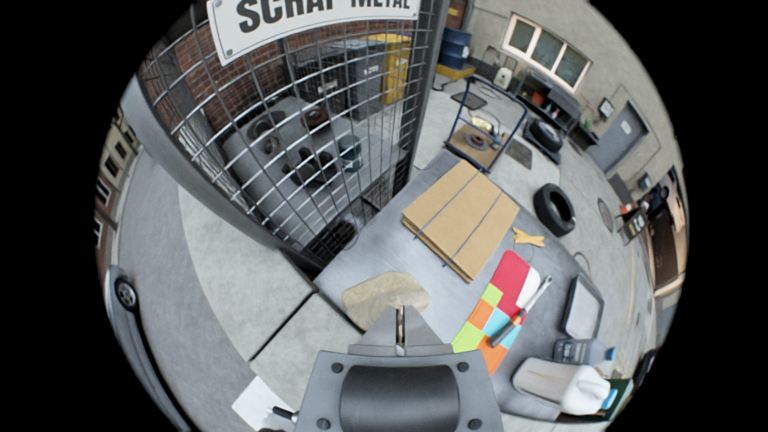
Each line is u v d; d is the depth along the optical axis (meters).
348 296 0.386
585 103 1.722
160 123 0.052
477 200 0.479
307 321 0.305
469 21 2.076
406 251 0.440
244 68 0.837
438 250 0.432
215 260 0.327
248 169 0.613
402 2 0.152
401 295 0.178
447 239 0.426
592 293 0.377
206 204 0.164
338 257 0.423
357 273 0.411
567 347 0.273
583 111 1.885
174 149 0.085
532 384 0.220
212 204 0.173
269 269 0.339
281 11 0.074
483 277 0.422
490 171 1.504
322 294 0.364
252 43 0.087
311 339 0.290
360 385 0.053
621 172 1.756
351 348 0.100
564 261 0.448
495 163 1.555
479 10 1.670
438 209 0.458
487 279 0.420
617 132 1.433
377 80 1.617
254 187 0.577
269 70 1.060
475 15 1.848
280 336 0.283
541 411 0.217
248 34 0.073
